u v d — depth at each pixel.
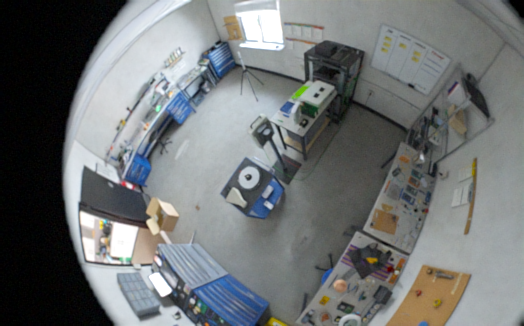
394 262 1.317
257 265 1.937
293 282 1.870
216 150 2.573
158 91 2.025
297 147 2.349
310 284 1.865
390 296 1.044
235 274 1.857
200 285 1.155
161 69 1.765
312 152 2.567
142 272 0.777
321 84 1.946
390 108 2.537
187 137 2.693
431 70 1.467
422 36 1.143
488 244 0.494
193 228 2.060
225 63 3.066
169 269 1.013
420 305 0.708
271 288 1.818
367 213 2.236
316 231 2.144
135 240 1.731
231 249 1.997
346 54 1.698
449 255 0.812
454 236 0.877
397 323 0.744
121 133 1.326
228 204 2.241
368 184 2.392
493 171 0.691
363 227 1.466
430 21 0.890
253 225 2.147
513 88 0.425
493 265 0.364
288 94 3.037
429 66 1.439
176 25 1.305
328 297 1.194
